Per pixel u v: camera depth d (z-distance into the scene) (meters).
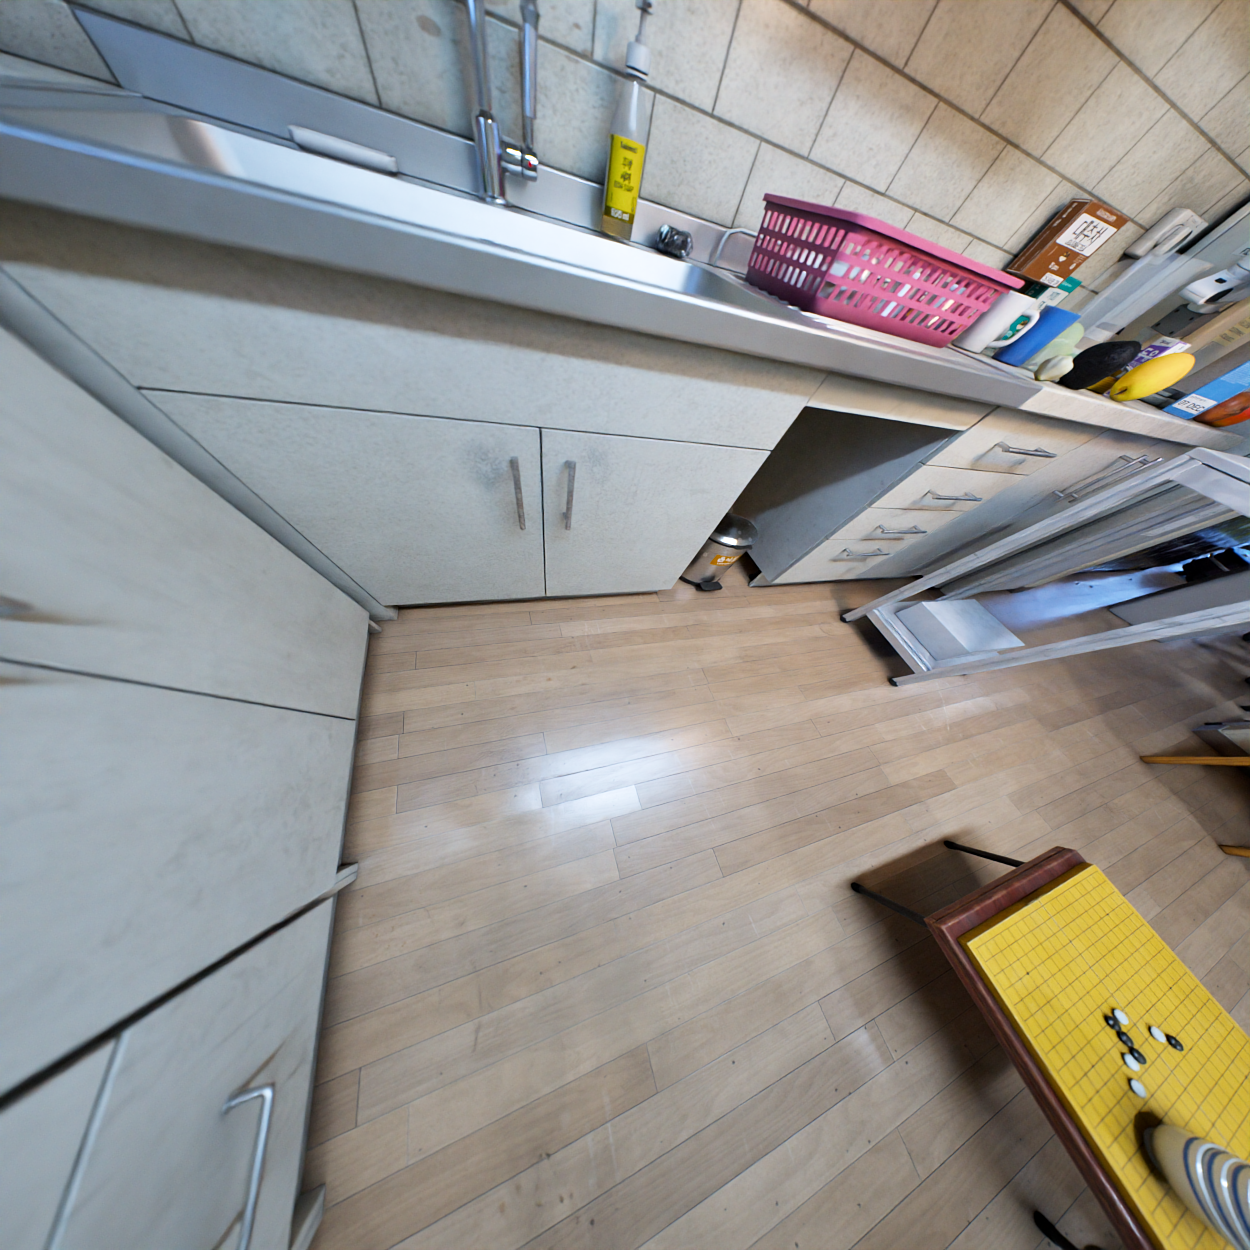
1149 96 0.547
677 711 0.931
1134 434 0.758
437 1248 0.417
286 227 0.247
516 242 0.511
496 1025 0.533
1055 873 0.639
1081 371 0.586
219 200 0.231
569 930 0.617
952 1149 0.554
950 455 0.700
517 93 0.438
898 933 0.722
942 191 0.606
